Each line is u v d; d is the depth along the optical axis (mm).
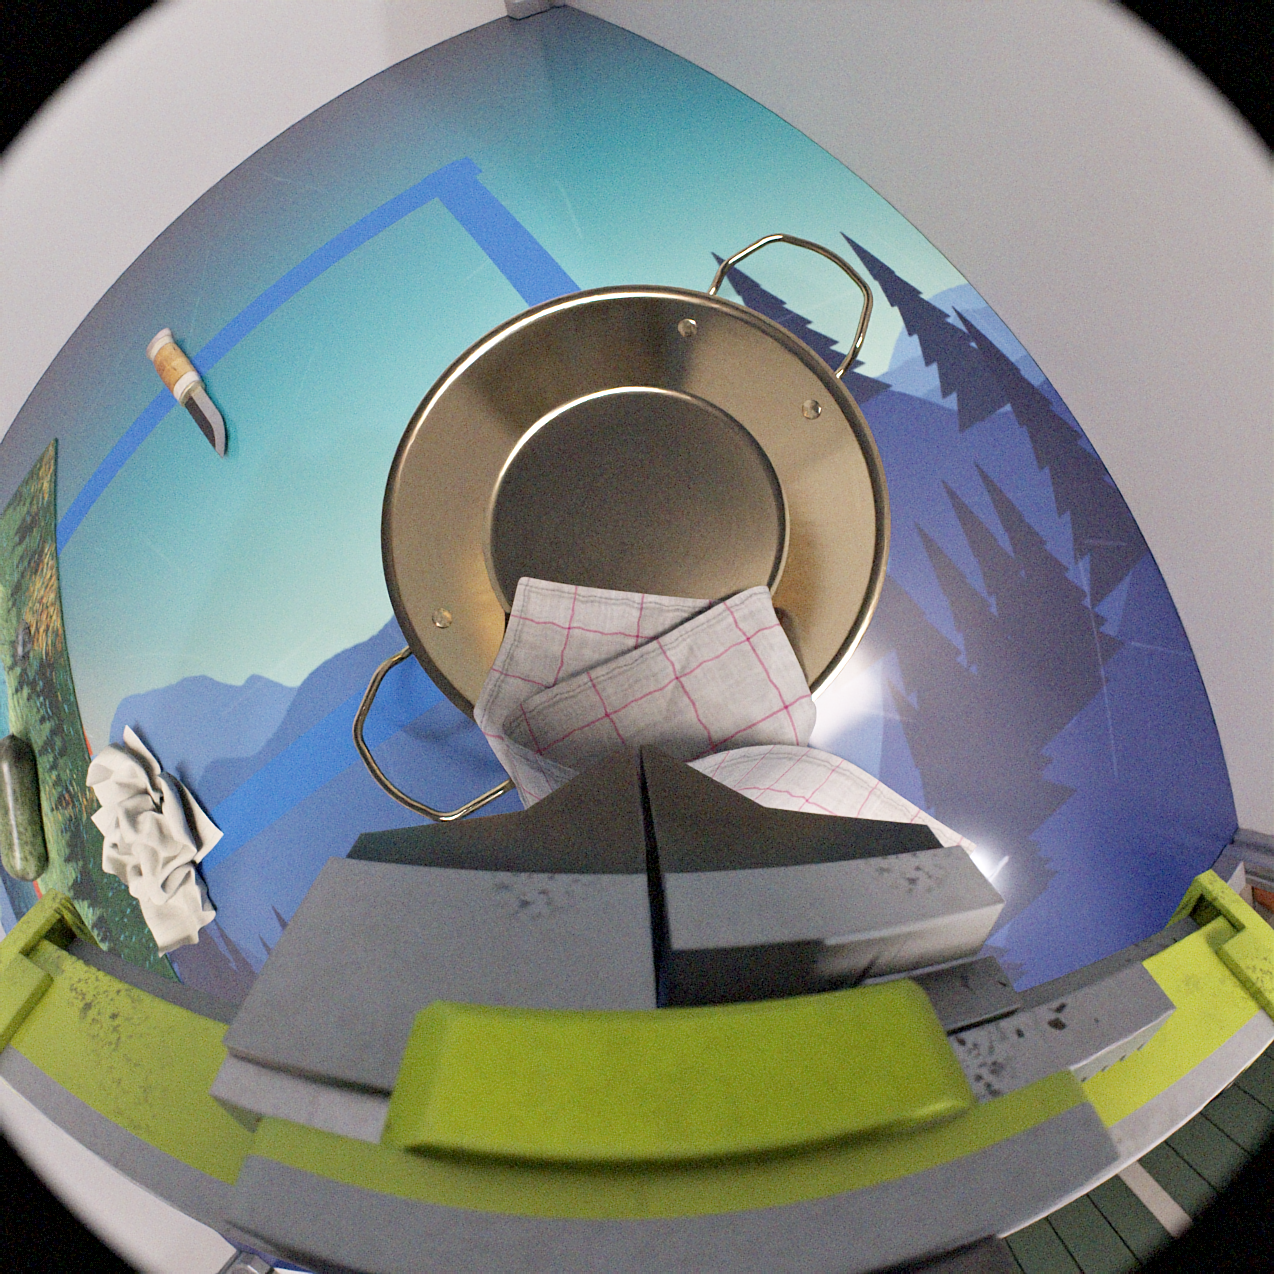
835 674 226
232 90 237
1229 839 239
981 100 155
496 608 273
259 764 284
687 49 286
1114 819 251
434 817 211
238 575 291
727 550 273
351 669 283
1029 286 232
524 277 290
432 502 257
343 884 51
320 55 262
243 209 318
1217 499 185
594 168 294
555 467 280
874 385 274
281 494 292
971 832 258
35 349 299
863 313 217
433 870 55
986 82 142
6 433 335
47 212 188
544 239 292
